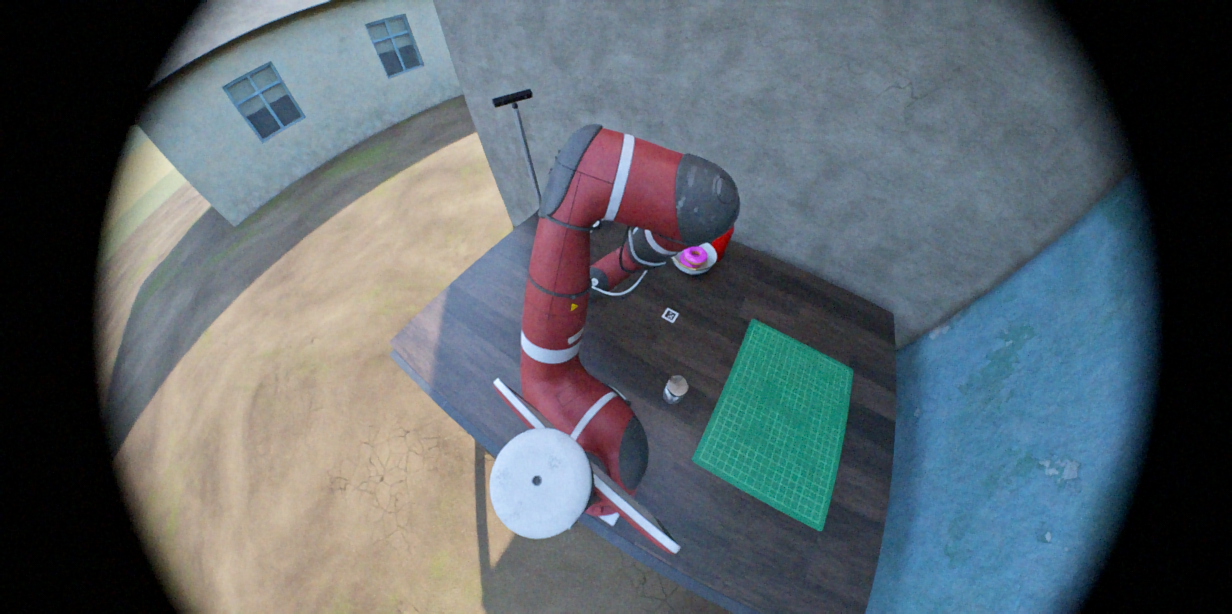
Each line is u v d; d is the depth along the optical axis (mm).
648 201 276
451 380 850
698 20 690
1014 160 440
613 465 408
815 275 1187
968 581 379
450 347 919
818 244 1069
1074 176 330
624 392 841
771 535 614
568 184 261
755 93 786
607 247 1209
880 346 932
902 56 476
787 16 564
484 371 872
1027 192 458
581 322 405
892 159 685
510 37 1023
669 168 265
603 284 661
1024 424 437
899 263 902
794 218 1051
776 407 809
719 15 650
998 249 616
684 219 289
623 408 451
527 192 1945
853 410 796
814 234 1048
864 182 791
